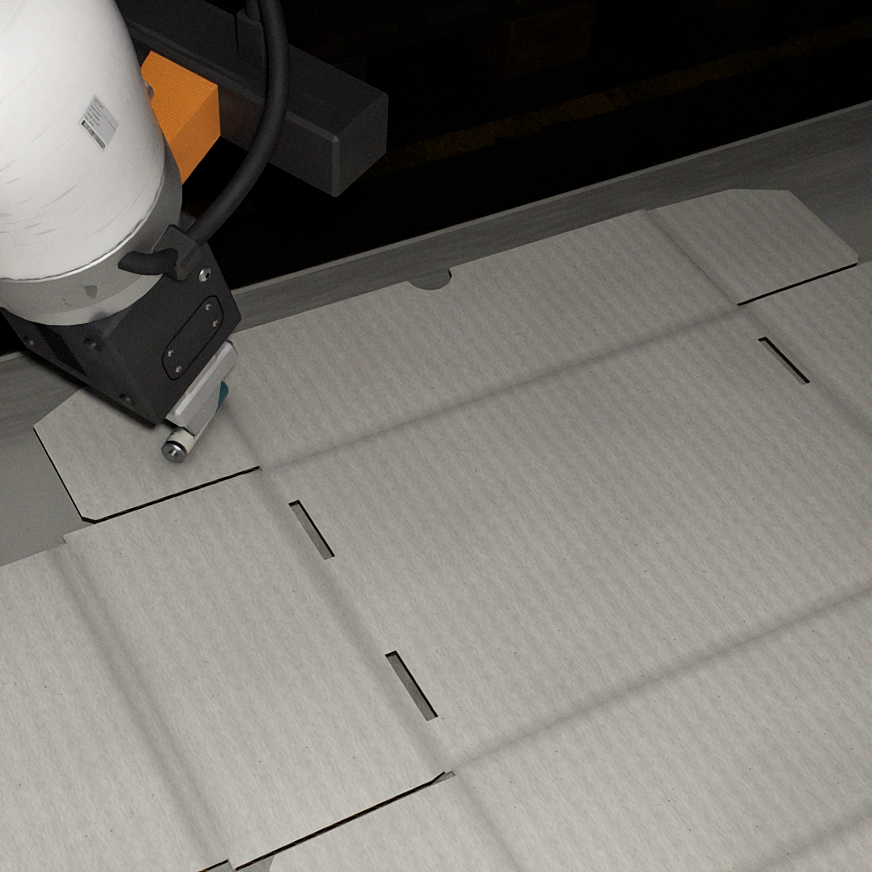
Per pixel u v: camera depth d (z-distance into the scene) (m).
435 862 0.567
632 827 0.581
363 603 0.640
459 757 0.596
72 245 0.495
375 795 0.583
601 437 0.711
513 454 0.700
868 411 0.733
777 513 0.688
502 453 0.700
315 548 0.657
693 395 0.732
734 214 0.823
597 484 0.692
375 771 0.589
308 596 0.640
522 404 0.721
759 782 0.598
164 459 0.684
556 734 0.605
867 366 0.753
